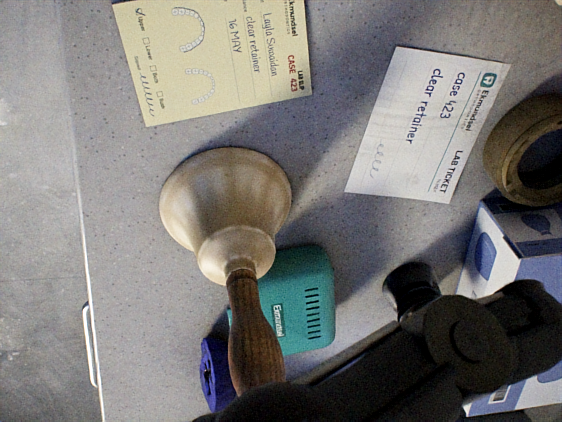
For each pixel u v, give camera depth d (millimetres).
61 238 1497
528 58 370
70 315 1649
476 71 368
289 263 411
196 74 337
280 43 335
